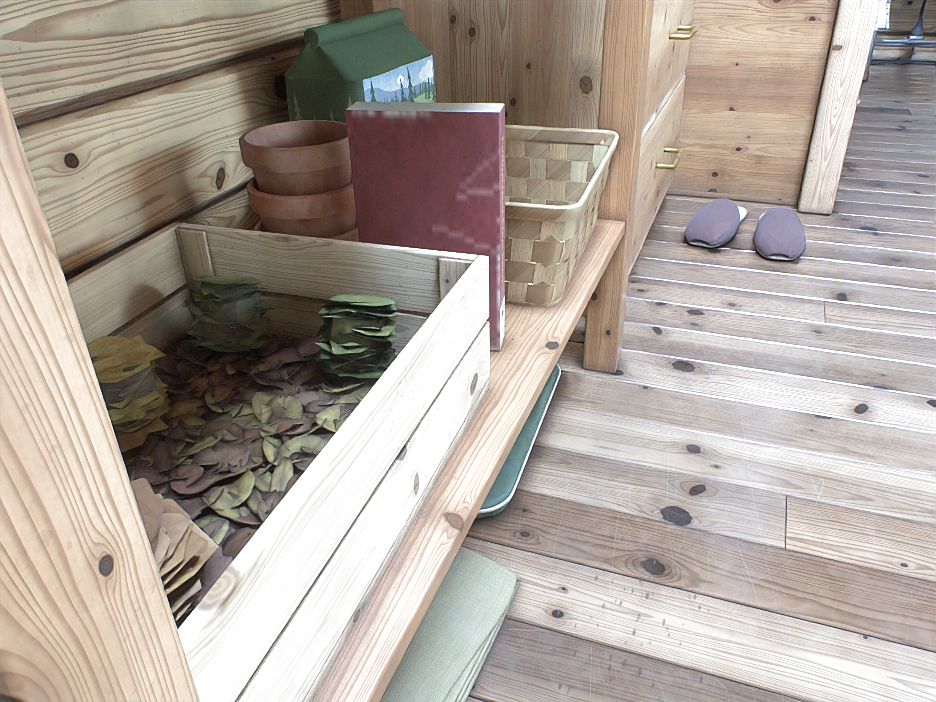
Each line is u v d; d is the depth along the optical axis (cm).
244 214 92.6
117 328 63.2
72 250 69.5
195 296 61.4
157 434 53.4
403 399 47.1
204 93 82.5
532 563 81.4
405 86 90.5
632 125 95.3
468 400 61.0
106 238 73.0
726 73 166.4
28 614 18.1
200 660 29.9
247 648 33.3
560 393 109.8
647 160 127.2
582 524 86.3
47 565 18.4
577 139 97.5
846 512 87.0
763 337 122.4
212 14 81.8
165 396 54.2
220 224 88.6
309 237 65.1
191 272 70.0
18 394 16.8
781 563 80.5
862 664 69.7
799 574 79.2
